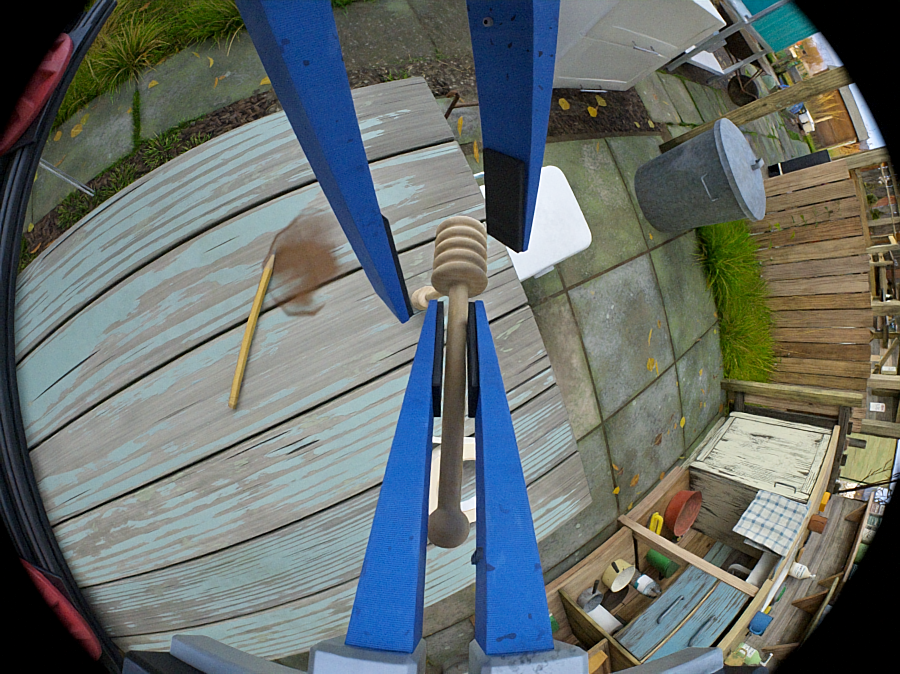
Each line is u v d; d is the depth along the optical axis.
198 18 0.687
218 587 0.241
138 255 0.227
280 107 0.881
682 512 1.372
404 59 1.004
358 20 0.942
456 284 0.112
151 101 0.712
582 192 1.237
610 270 1.280
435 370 0.082
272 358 0.272
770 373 1.789
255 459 0.265
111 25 0.532
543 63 0.058
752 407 1.432
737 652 0.521
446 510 0.079
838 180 0.851
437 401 0.084
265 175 0.266
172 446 0.238
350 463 0.293
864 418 0.935
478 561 0.056
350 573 0.289
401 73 1.004
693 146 0.977
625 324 1.305
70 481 0.186
